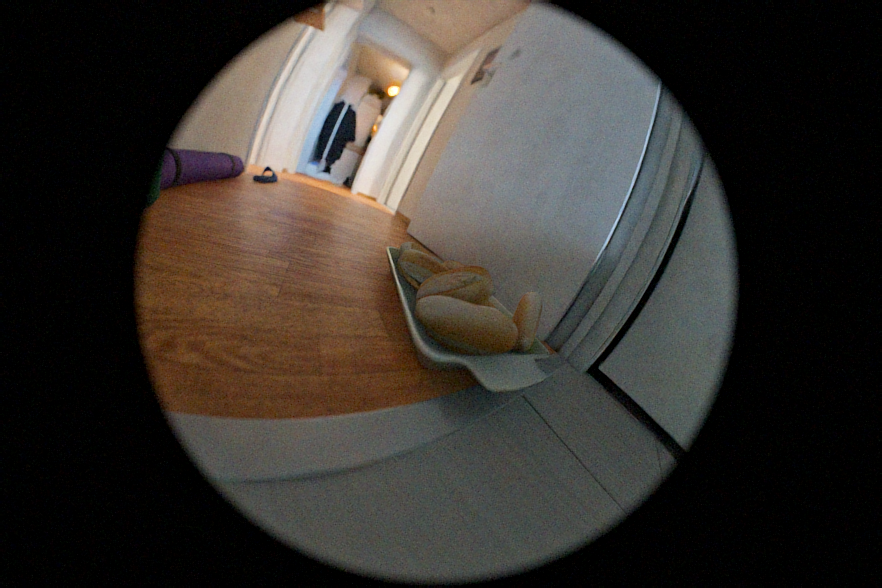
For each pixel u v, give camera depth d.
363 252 0.450
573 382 0.314
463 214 0.691
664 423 0.185
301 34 0.421
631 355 0.292
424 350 0.167
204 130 0.292
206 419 0.053
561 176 0.415
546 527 0.068
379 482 0.083
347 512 0.058
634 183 0.299
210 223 0.211
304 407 0.105
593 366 0.450
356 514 0.059
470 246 0.646
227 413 0.067
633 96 0.224
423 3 0.799
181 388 0.053
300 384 0.119
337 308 0.226
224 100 0.304
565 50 0.339
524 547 0.054
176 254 0.120
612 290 0.330
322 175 2.741
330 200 0.964
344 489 0.070
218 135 0.382
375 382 0.159
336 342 0.178
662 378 0.222
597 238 0.345
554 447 0.153
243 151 0.635
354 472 0.083
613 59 0.226
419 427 0.133
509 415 0.184
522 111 0.509
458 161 0.750
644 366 0.262
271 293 0.182
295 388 0.114
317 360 0.148
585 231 0.367
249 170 0.863
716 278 0.155
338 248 0.400
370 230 0.696
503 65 0.577
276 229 0.330
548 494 0.098
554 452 0.146
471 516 0.076
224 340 0.104
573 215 0.391
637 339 0.289
